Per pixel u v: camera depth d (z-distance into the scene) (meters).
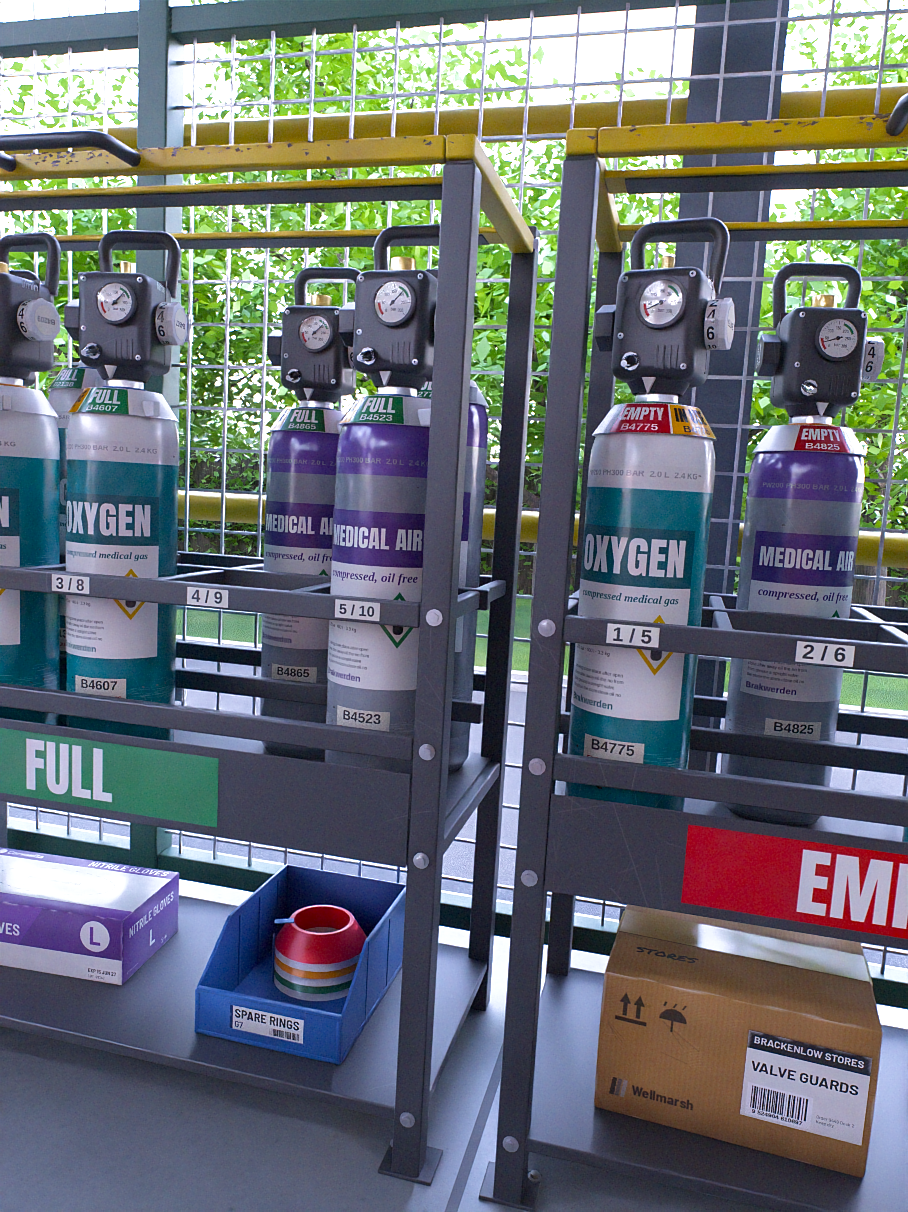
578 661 0.741
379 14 0.985
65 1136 0.805
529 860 0.717
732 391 1.043
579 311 0.661
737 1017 0.740
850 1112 0.717
